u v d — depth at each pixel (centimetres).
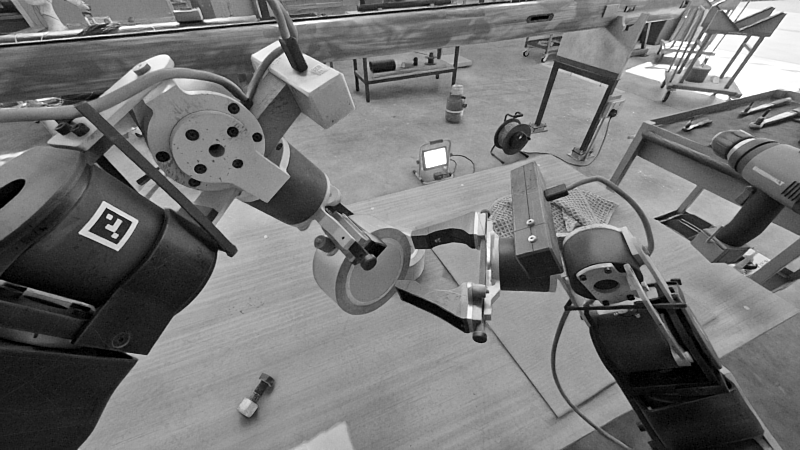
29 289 170.2
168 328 51.5
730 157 48.4
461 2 611.7
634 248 26.1
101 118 12.4
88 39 125.5
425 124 319.5
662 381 26.6
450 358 46.5
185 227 15.6
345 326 50.9
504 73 443.5
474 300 28.1
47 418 11.5
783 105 121.1
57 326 11.7
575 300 29.5
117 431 40.4
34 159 12.6
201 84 15.7
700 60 467.8
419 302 32.1
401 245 35.7
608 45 217.4
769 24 281.2
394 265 36.3
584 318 29.3
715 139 51.2
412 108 353.0
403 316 52.0
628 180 234.5
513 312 51.6
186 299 15.7
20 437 10.7
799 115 112.4
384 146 285.5
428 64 393.8
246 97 18.9
